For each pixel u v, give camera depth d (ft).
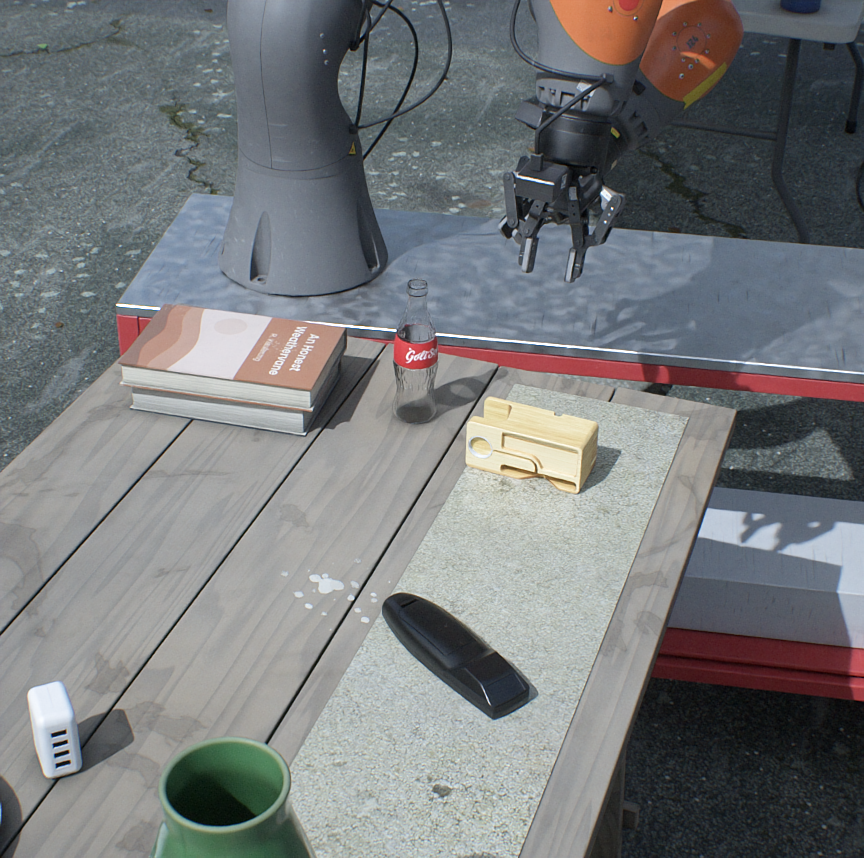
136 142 14.521
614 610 5.089
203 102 15.413
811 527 7.855
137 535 5.370
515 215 5.523
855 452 10.379
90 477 5.655
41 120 14.918
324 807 4.328
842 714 8.246
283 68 6.465
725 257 7.446
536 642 4.939
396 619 4.914
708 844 7.463
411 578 5.197
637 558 5.327
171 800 3.130
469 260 7.354
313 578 5.189
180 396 5.971
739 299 7.088
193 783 3.216
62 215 13.158
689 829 7.541
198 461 5.761
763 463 10.241
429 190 13.769
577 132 5.307
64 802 4.327
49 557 5.253
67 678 4.754
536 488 5.656
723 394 10.965
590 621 5.032
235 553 5.296
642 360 6.674
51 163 14.067
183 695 4.701
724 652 7.539
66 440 5.855
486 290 7.102
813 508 7.994
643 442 5.931
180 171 13.986
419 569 5.239
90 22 17.364
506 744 4.553
